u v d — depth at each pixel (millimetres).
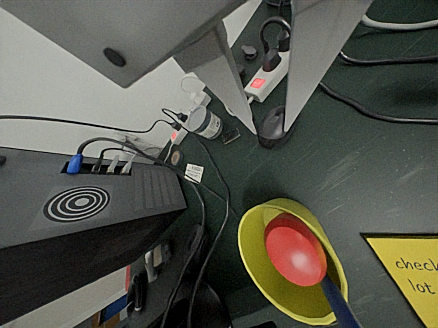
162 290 302
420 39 135
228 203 233
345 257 129
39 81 267
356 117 152
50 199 166
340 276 75
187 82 425
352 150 147
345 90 167
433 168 109
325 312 77
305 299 92
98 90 325
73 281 259
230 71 62
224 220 226
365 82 155
